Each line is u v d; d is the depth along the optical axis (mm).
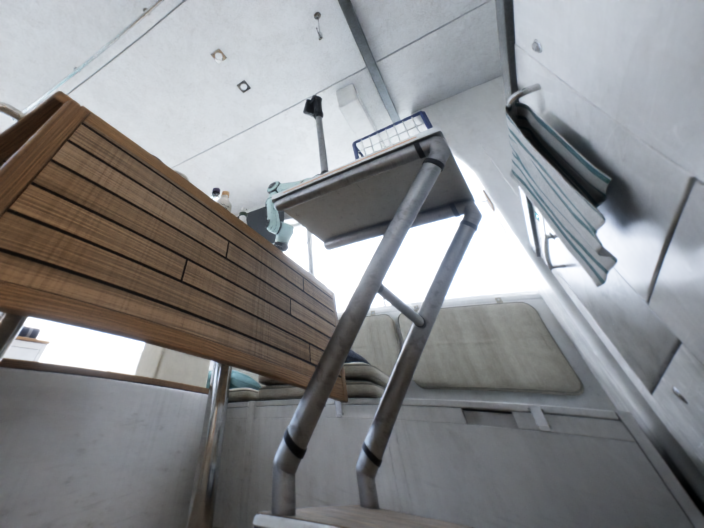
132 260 590
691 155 404
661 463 950
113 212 592
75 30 1957
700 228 451
